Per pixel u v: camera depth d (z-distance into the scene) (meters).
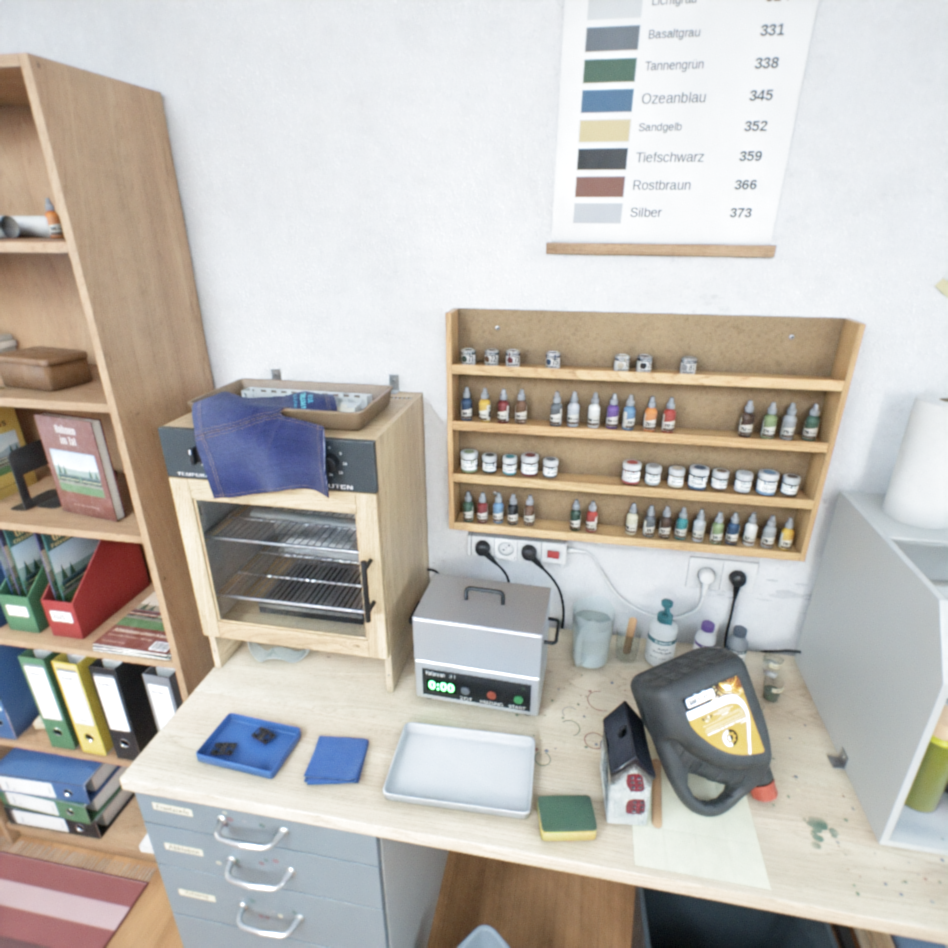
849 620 1.169
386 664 1.299
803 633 1.388
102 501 1.347
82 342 1.485
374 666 1.407
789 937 1.485
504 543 1.472
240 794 1.094
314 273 1.330
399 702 1.302
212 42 1.187
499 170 1.179
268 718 1.261
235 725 1.240
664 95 1.077
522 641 1.178
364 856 1.103
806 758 1.168
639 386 1.287
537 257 1.229
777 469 1.301
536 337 1.287
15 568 1.503
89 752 1.652
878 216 1.092
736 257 1.161
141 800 1.166
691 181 1.122
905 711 0.959
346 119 1.195
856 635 1.137
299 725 1.243
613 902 1.733
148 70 1.229
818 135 1.062
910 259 1.109
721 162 1.101
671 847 1.002
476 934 1.420
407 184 1.221
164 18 1.186
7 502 1.451
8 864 1.832
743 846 1.003
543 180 1.172
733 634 1.377
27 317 1.486
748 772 1.037
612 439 1.344
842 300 1.156
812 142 1.067
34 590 1.511
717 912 1.546
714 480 1.293
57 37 1.238
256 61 1.185
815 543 1.358
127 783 1.127
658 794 1.091
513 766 1.146
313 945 1.254
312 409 1.175
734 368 1.236
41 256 1.414
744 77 1.046
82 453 1.308
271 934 1.190
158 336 1.271
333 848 1.111
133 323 1.199
